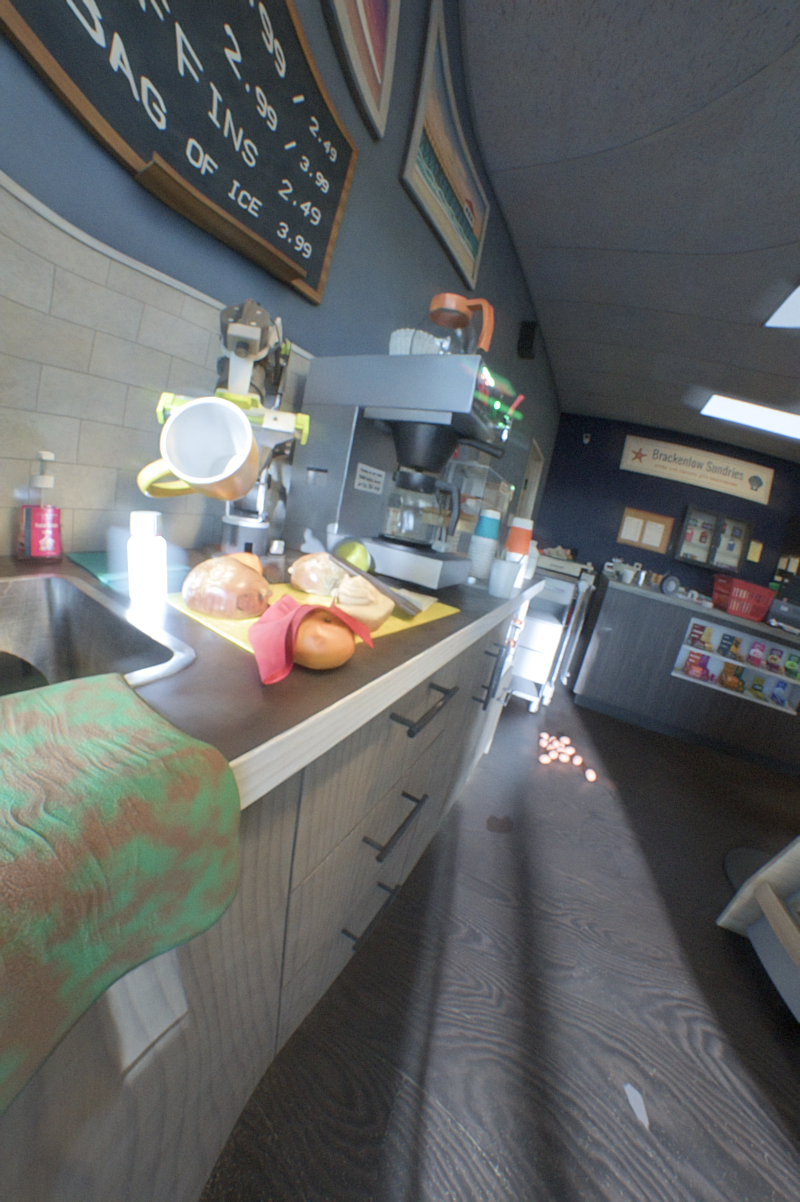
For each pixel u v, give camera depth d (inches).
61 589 17.24
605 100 39.98
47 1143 6.81
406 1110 20.25
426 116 35.30
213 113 19.04
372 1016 26.35
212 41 18.41
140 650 13.85
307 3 22.77
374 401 31.44
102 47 15.37
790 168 43.58
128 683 9.88
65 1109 6.87
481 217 55.44
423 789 31.04
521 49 37.77
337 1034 24.34
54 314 16.63
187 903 6.74
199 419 14.23
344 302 37.59
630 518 177.69
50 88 14.70
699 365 98.53
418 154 36.53
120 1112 8.43
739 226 50.01
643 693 93.21
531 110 42.07
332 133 26.36
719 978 30.80
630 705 95.10
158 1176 11.28
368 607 18.50
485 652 36.77
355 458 34.27
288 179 25.03
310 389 34.35
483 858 47.32
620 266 69.22
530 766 70.56
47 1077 6.24
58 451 19.88
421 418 30.04
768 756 78.18
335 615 14.22
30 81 14.34
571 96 40.14
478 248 57.54
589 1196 19.16
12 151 14.12
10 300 14.79
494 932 36.62
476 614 27.77
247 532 28.47
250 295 28.06
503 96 41.30
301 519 36.72
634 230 57.16
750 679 84.73
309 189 27.12
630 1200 19.50
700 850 50.98
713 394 111.99
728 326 74.13
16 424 17.15
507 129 44.82
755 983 30.80
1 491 17.58
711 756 83.75
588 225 60.04
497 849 49.21
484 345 29.27
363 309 40.51
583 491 187.11
